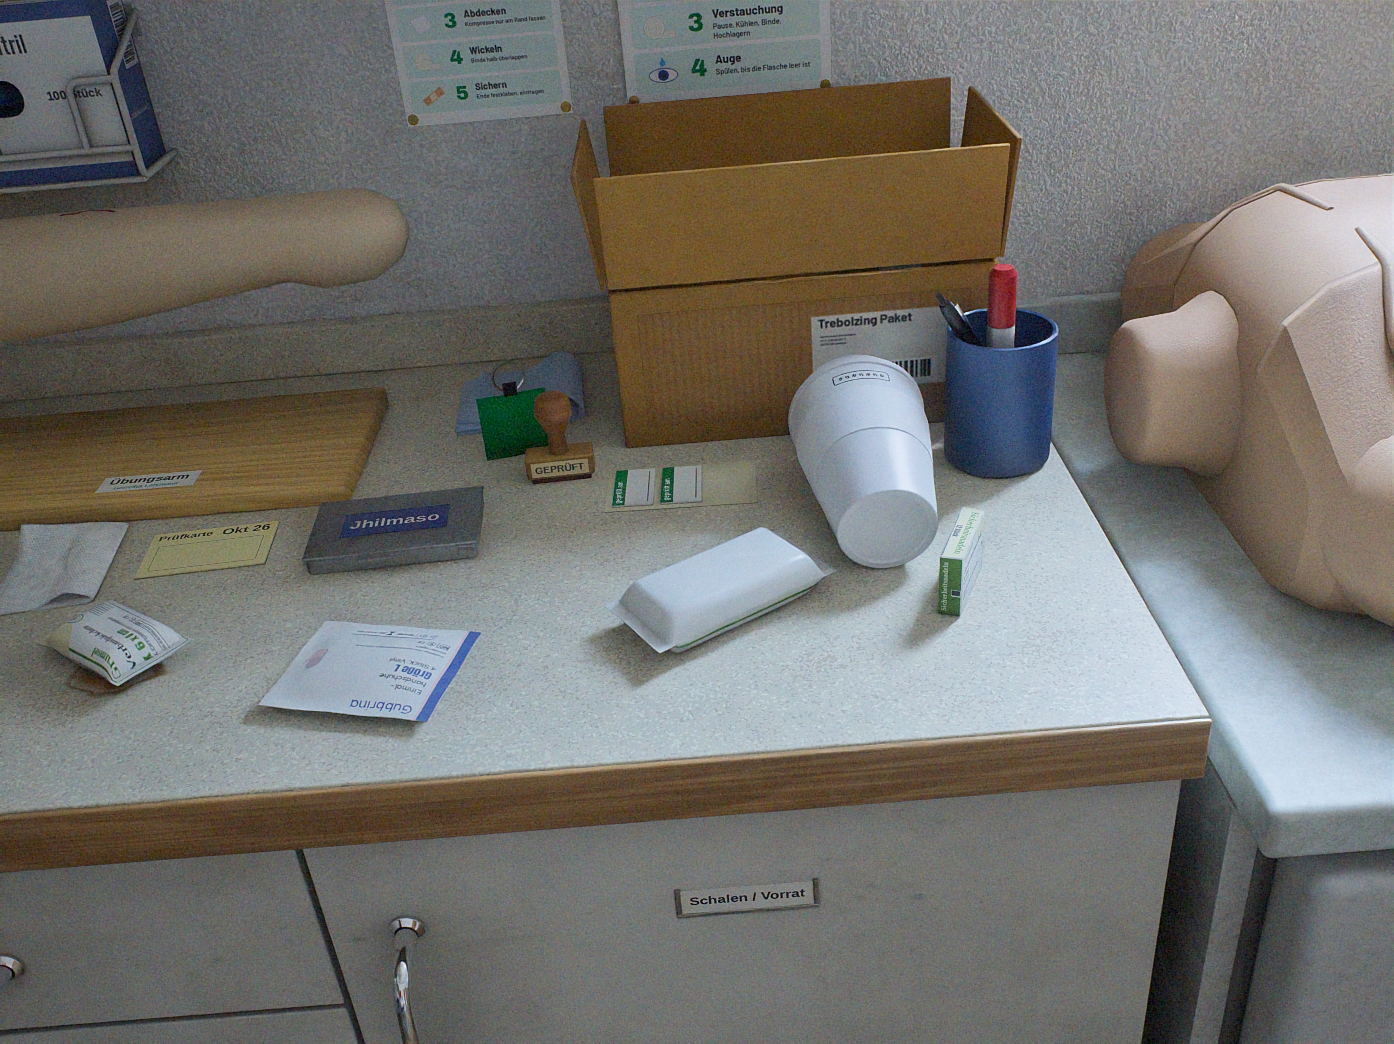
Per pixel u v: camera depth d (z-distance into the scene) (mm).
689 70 1007
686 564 754
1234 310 846
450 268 1085
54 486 929
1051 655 704
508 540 851
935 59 1011
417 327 1089
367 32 987
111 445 980
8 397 1109
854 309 900
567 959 752
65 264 861
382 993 762
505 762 662
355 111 1017
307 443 958
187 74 999
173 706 724
